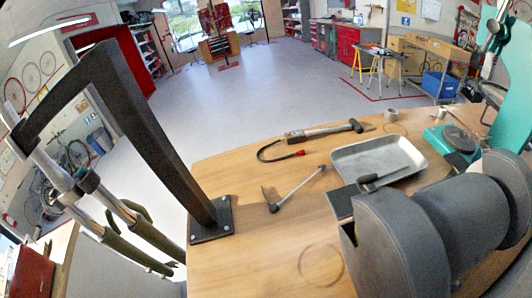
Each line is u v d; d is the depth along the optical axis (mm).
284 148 549
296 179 474
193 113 2884
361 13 2561
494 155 186
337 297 305
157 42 5378
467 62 1586
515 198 159
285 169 498
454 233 149
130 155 2508
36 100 1376
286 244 378
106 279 610
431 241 125
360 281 231
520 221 153
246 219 424
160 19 4681
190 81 4291
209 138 2301
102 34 2395
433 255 121
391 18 2177
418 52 2442
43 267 317
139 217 368
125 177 2170
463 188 175
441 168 435
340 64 3478
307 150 531
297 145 550
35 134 123
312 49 4539
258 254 372
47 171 174
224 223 415
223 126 2422
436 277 116
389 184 429
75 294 407
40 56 921
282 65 3763
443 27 2237
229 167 533
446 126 467
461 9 1640
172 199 1765
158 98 4047
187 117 2837
